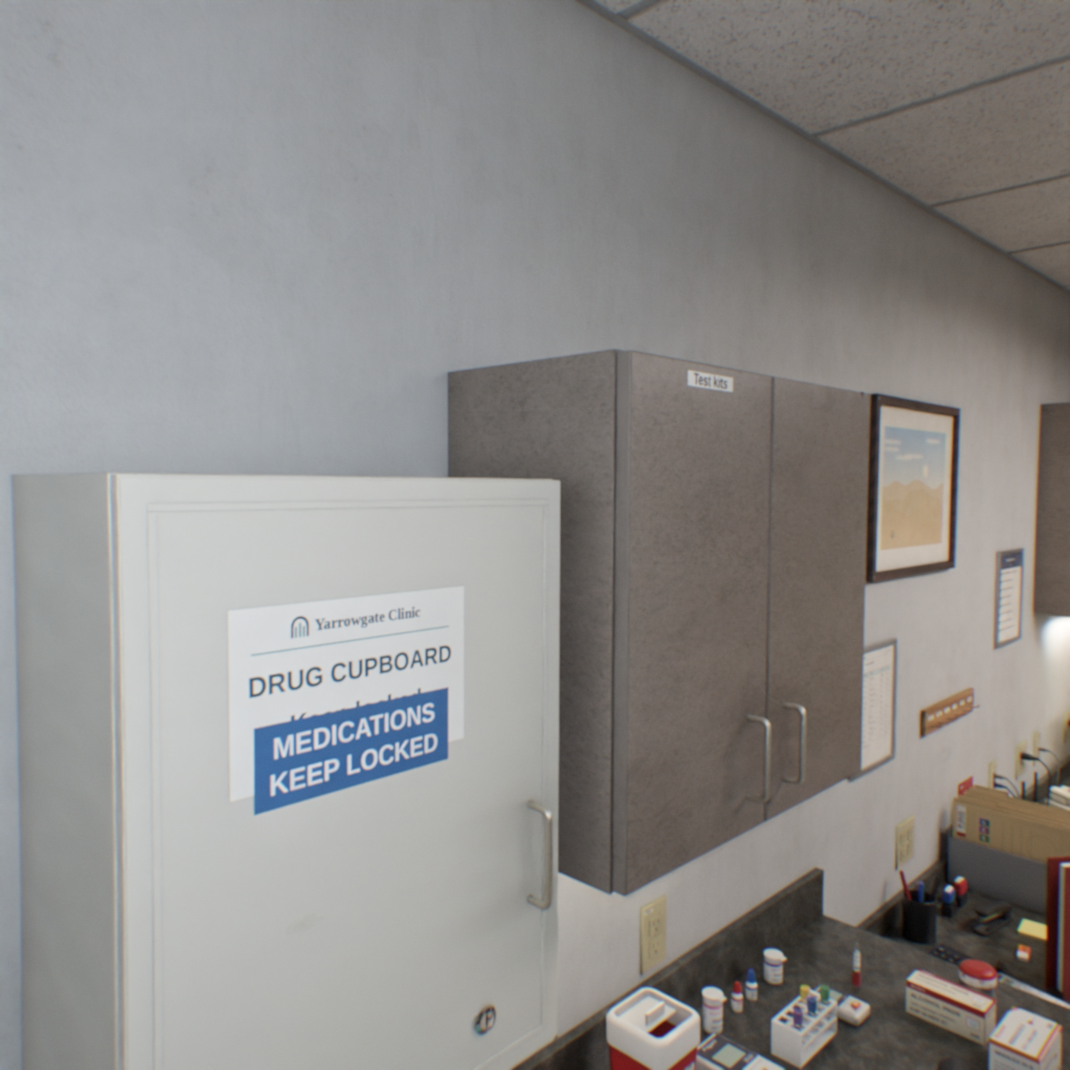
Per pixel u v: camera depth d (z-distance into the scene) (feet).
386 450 3.487
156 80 2.798
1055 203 7.085
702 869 5.280
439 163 3.620
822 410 4.039
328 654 2.416
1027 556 9.761
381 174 3.418
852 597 4.352
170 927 2.135
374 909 2.569
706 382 3.346
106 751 2.092
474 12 3.723
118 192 2.728
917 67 4.796
